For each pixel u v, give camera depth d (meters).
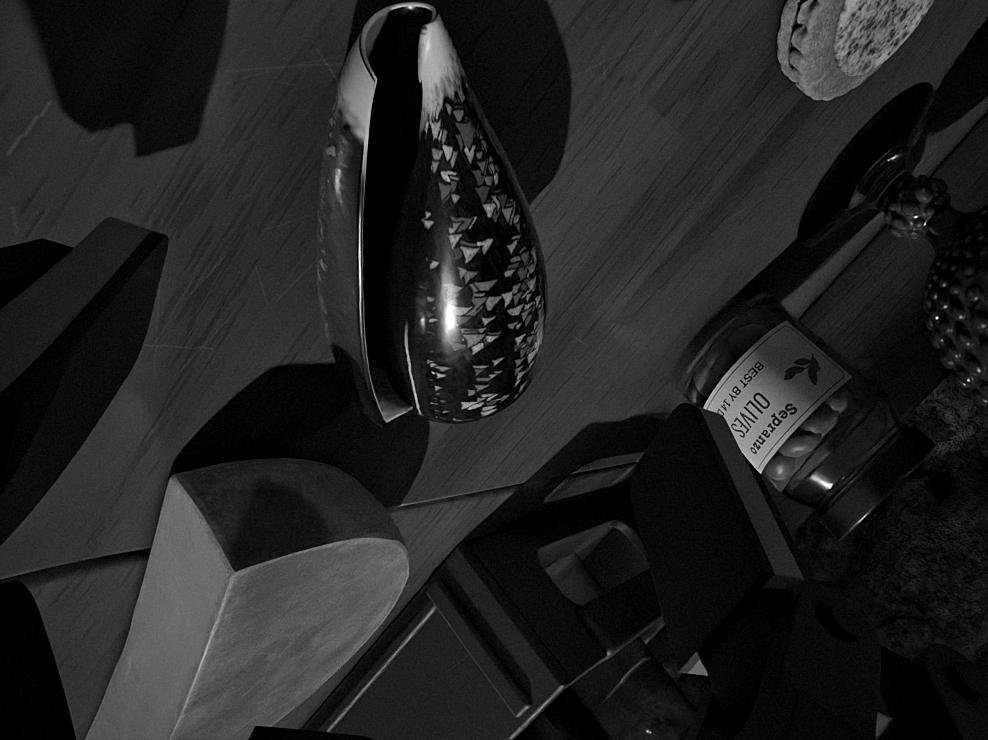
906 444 0.304
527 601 0.305
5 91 0.085
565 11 0.139
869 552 0.487
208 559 0.142
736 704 0.088
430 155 0.106
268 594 0.153
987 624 0.435
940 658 0.089
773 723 0.065
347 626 0.203
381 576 0.195
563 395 0.274
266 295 0.135
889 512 0.483
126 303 0.078
